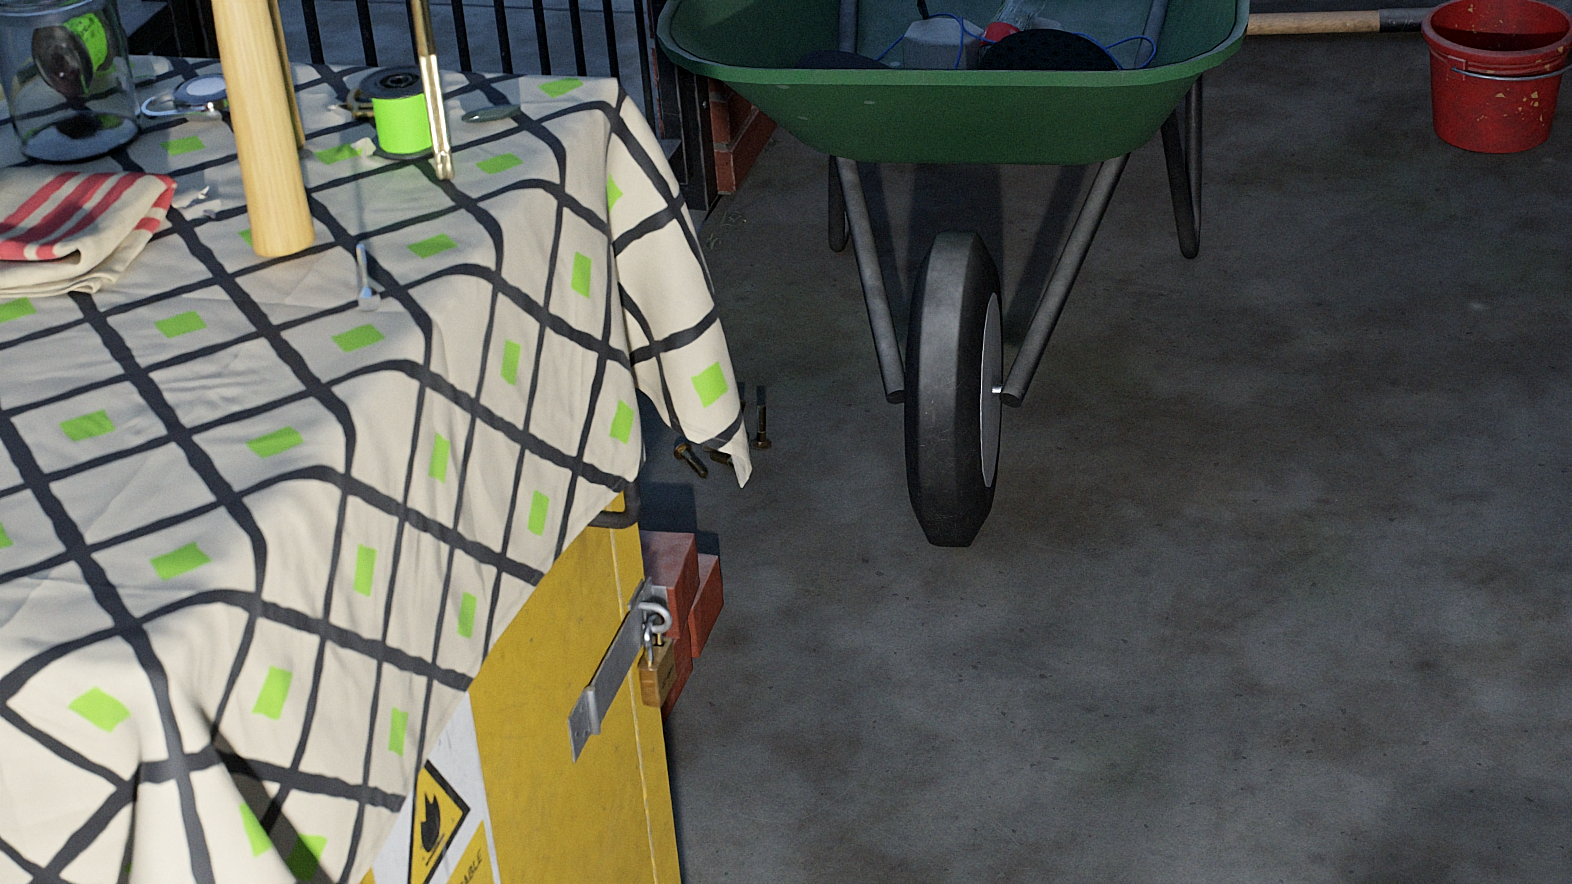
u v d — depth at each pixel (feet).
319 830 4.350
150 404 4.466
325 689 4.302
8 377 4.578
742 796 8.178
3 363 4.623
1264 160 11.705
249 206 4.849
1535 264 10.732
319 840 4.356
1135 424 9.883
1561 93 12.100
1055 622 8.846
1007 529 9.341
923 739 8.359
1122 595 8.952
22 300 4.824
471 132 5.320
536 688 5.506
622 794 6.132
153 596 3.960
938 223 11.392
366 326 4.643
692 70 8.455
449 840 5.099
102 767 3.942
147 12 6.876
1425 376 10.039
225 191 5.152
